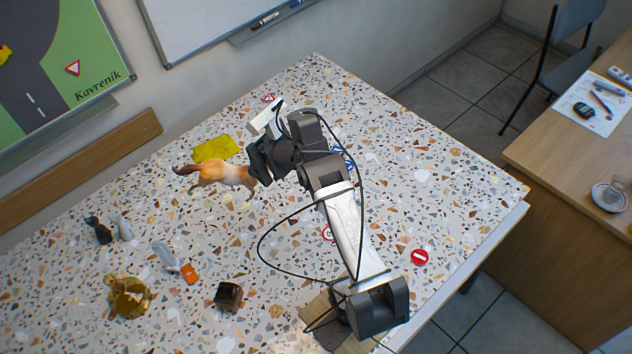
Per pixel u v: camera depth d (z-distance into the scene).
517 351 1.691
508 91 2.607
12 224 1.359
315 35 1.867
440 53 2.749
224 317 1.081
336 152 0.745
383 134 1.420
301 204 1.275
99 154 1.449
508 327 1.754
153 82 1.453
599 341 1.541
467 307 1.822
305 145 0.754
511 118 2.261
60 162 1.371
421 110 2.558
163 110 1.551
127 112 1.450
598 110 1.455
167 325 1.077
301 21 1.761
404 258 1.145
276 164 0.851
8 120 1.166
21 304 1.134
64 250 1.234
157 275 1.165
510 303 1.815
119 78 1.340
